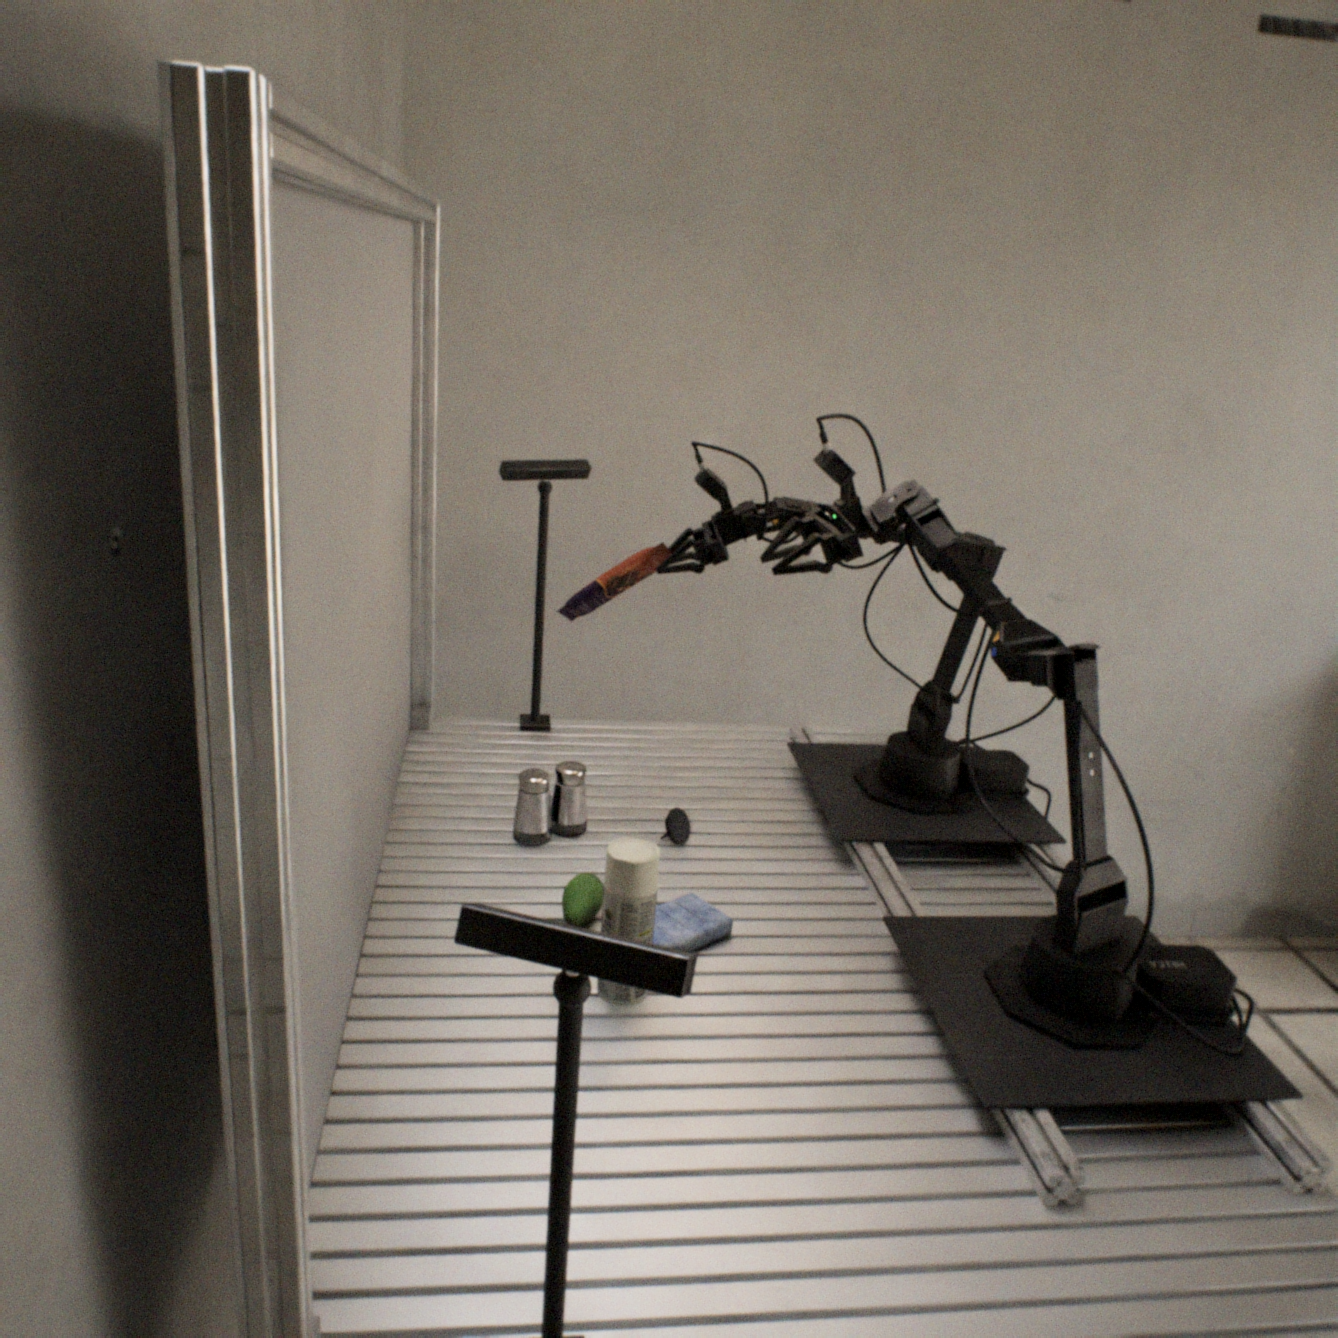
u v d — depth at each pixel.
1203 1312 1.051
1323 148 2.683
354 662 1.341
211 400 0.614
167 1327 1.035
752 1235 1.100
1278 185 2.702
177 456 0.980
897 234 2.648
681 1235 1.092
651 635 2.916
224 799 0.692
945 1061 1.370
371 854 1.586
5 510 0.657
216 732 0.677
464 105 2.461
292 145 0.667
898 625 2.979
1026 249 2.690
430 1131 1.196
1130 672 3.099
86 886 0.805
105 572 0.820
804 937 1.614
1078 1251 1.109
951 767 1.931
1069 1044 1.338
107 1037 0.857
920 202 2.629
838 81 2.524
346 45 1.733
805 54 2.498
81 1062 0.806
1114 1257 1.109
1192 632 3.078
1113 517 2.942
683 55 2.474
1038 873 1.800
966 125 2.583
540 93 2.469
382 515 1.591
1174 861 3.323
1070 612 3.019
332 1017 1.244
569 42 2.442
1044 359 2.784
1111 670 3.090
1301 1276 1.099
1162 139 2.638
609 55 2.458
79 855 0.790
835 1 2.469
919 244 2.661
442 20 2.402
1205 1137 1.276
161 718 0.963
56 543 0.732
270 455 0.637
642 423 2.733
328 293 1.064
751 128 2.538
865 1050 1.379
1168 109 2.617
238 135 0.572
